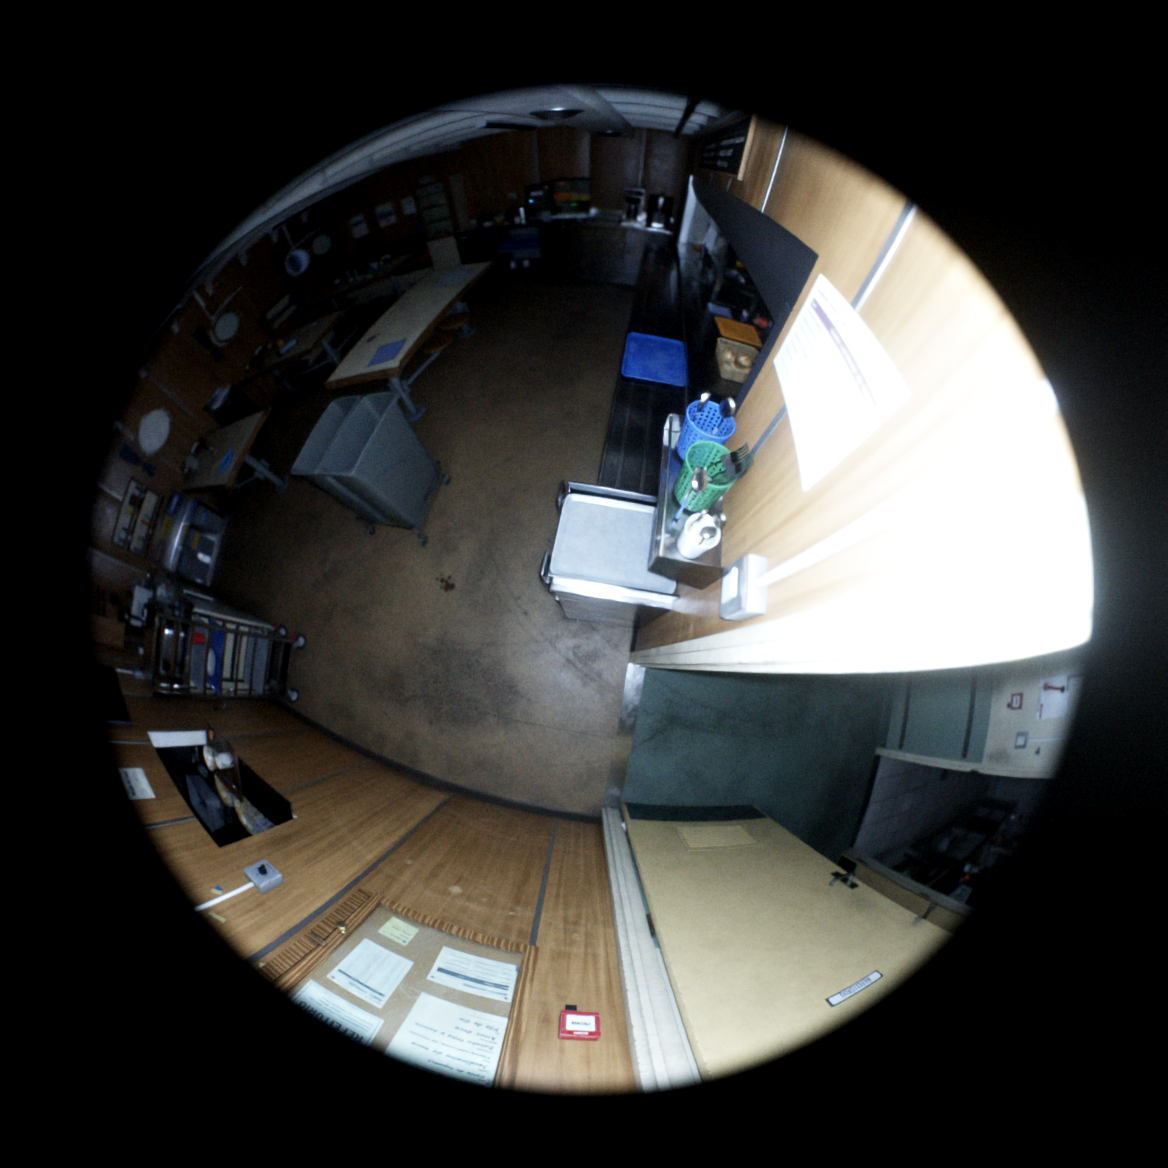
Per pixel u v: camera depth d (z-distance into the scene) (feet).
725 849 3.385
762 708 5.615
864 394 0.691
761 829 3.919
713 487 1.825
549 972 1.358
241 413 5.776
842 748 5.324
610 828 4.257
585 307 8.447
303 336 5.580
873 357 0.589
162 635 1.982
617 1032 0.629
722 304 4.524
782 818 5.002
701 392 3.759
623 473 3.724
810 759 5.311
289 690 5.113
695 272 4.952
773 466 1.473
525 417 7.105
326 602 6.017
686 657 2.503
